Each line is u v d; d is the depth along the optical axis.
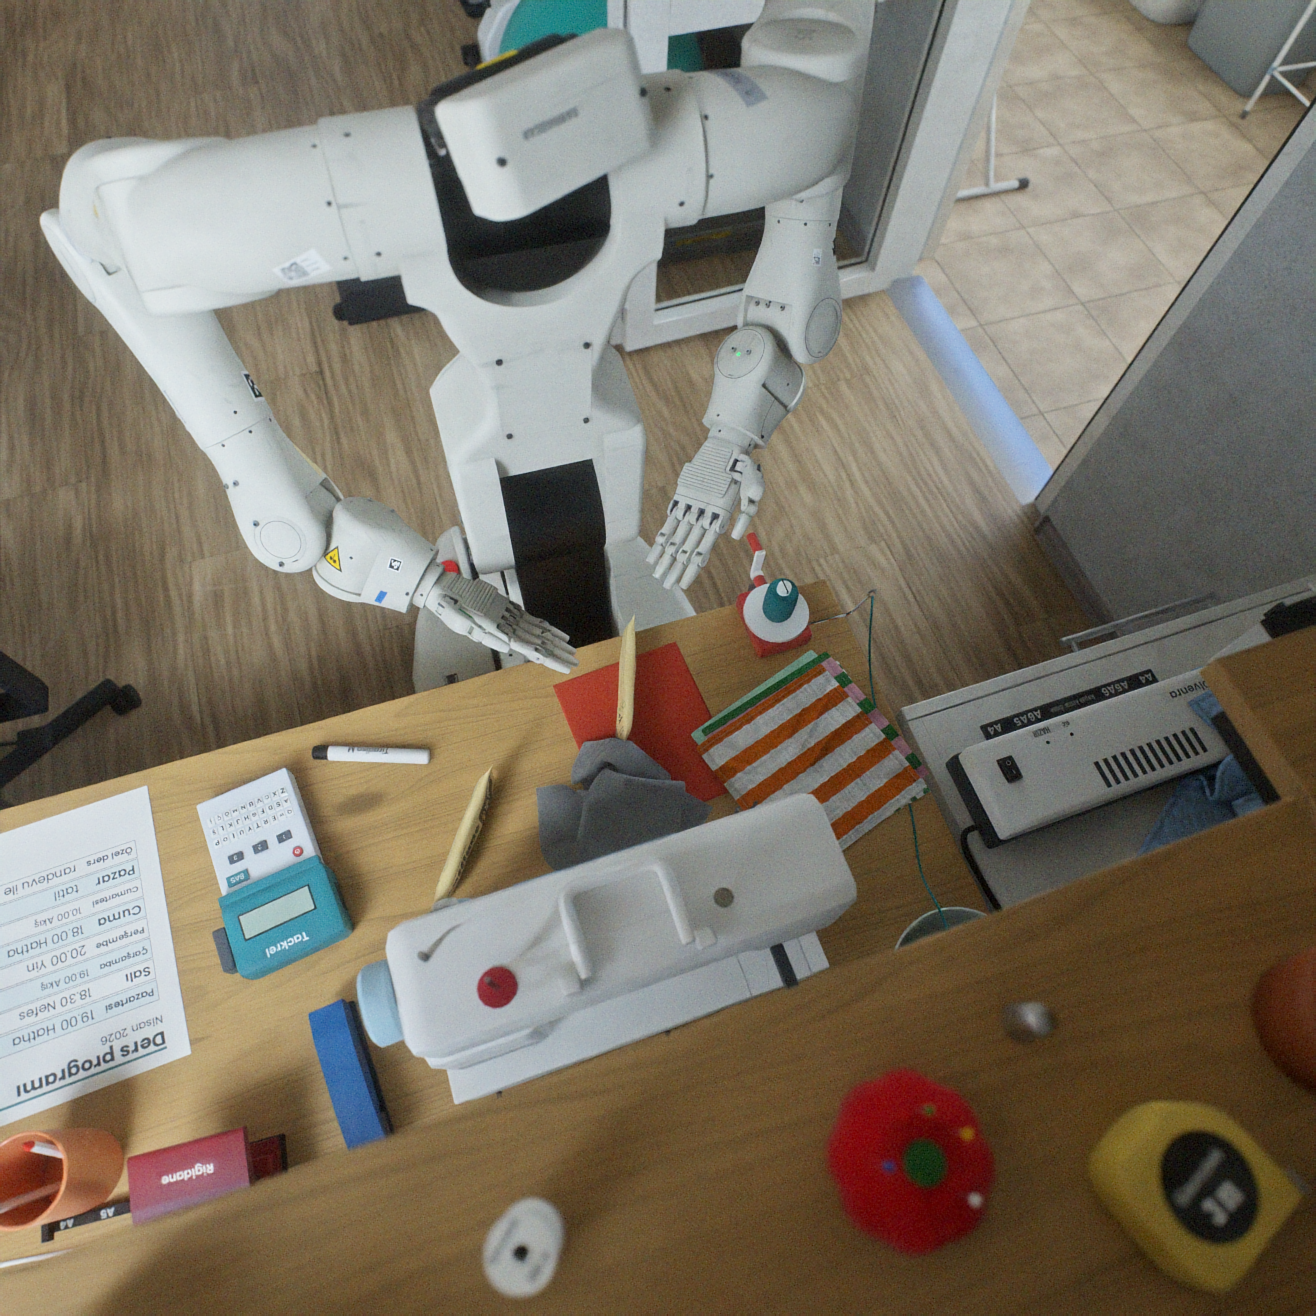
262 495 0.882
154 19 2.891
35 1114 0.821
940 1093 0.361
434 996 0.639
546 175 0.528
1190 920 0.434
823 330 0.981
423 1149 0.373
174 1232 0.354
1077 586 2.007
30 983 0.872
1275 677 0.579
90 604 1.891
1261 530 1.509
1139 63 3.048
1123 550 1.845
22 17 2.872
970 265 2.518
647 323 2.192
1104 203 2.680
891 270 2.348
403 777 0.992
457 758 1.005
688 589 1.981
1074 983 0.417
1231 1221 0.347
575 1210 0.366
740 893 0.684
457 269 0.639
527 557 1.008
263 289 0.599
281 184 0.546
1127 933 0.429
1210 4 2.978
